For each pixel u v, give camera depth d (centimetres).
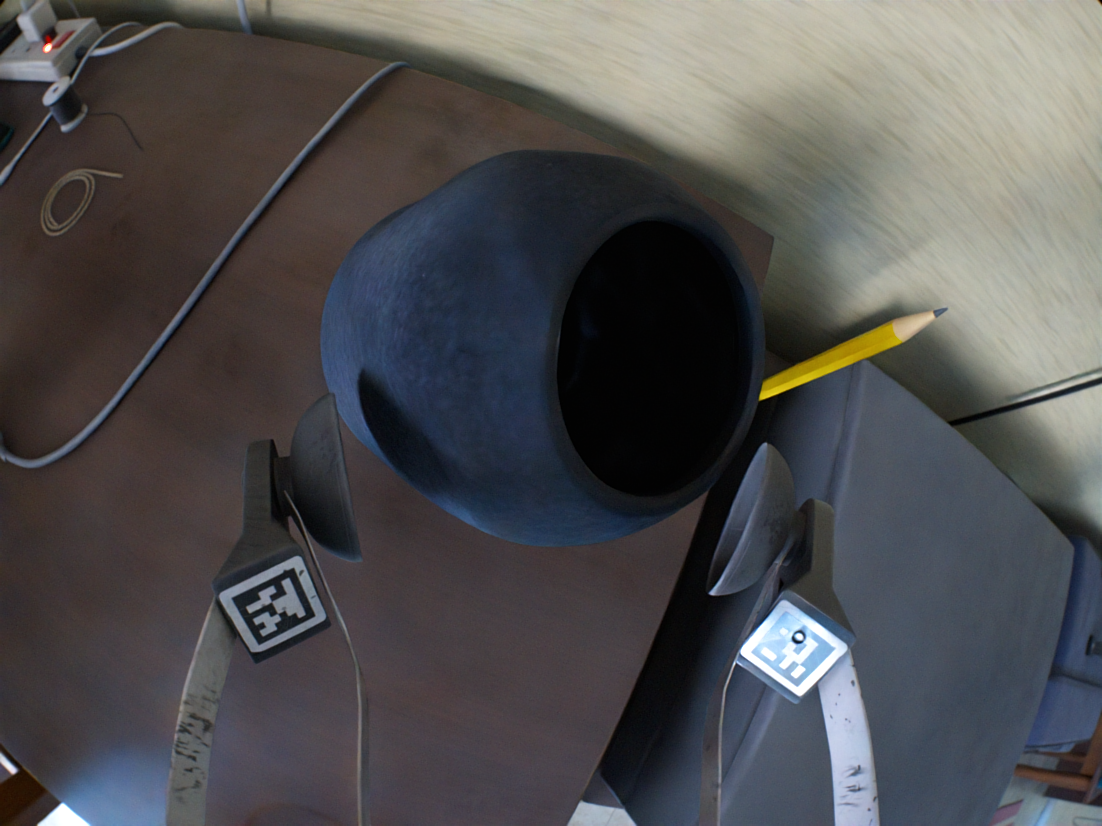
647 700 34.0
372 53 31.7
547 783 22.1
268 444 10.4
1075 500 43.7
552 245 8.7
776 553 10.9
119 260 21.5
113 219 21.6
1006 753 26.4
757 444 36.4
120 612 18.6
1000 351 33.0
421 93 27.4
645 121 31.4
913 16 14.6
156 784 16.9
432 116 27.2
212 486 21.2
